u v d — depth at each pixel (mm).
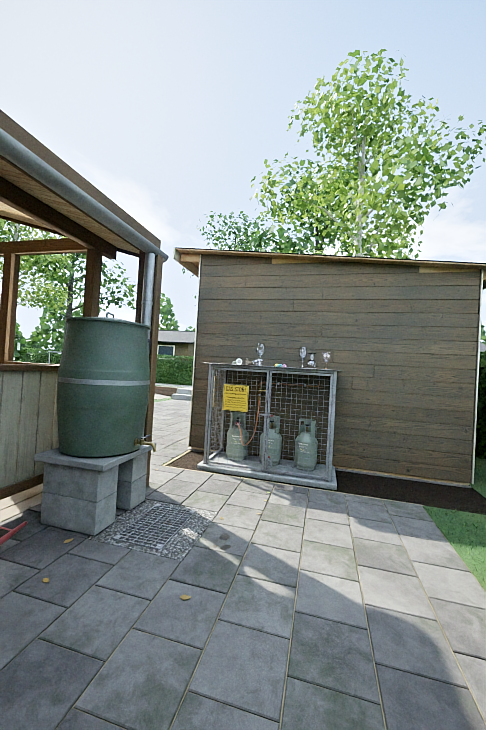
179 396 9225
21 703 933
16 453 2057
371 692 1027
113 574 1519
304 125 8073
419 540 2006
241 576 1561
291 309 3595
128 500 2179
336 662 1126
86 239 2496
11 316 2872
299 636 1227
